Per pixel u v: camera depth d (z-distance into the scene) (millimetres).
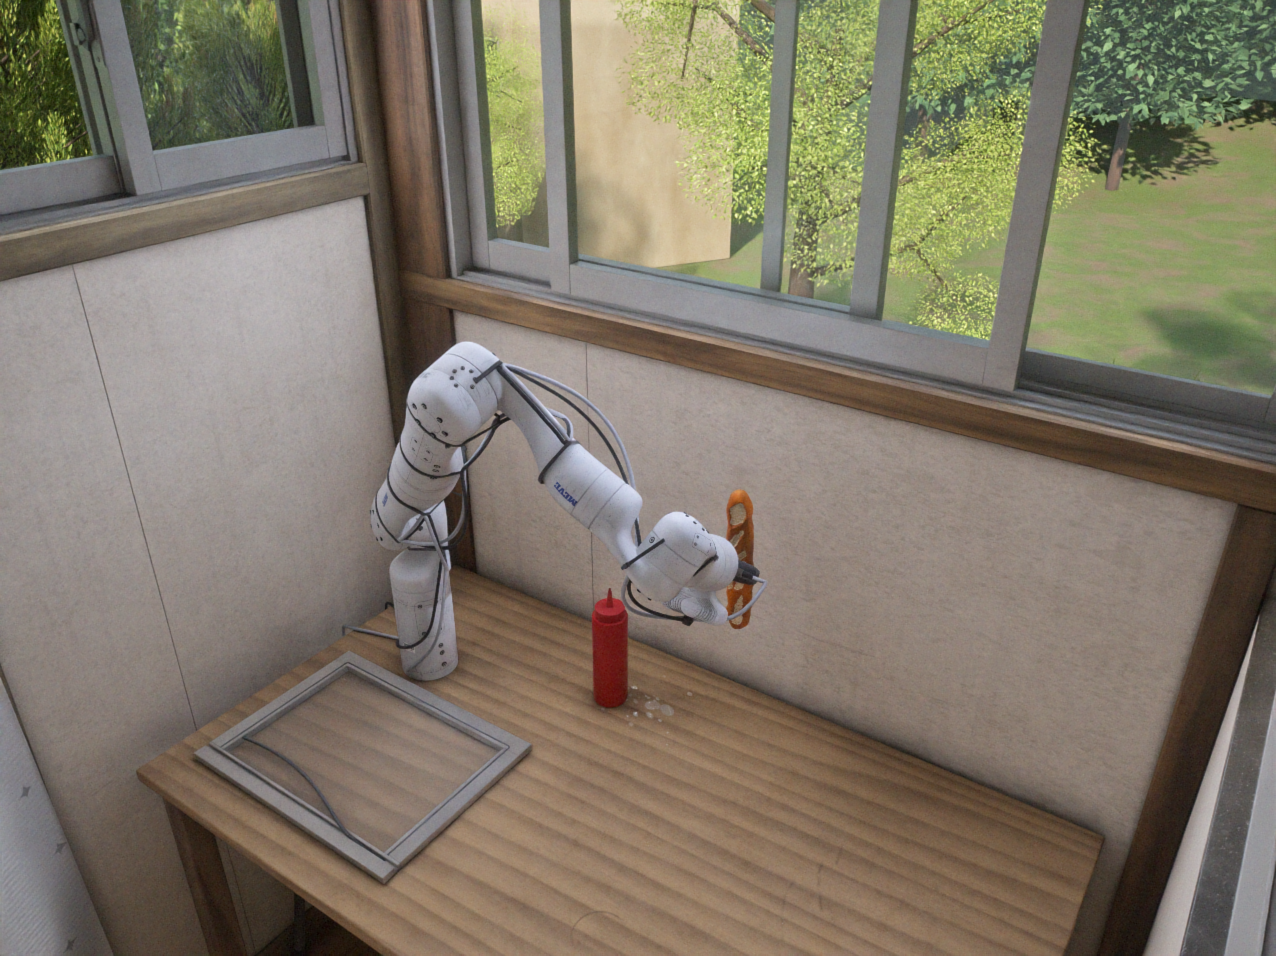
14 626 1343
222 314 1479
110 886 1579
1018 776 1423
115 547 1435
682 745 1518
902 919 1248
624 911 1257
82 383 1333
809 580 1500
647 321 1486
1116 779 1337
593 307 1535
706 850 1342
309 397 1653
